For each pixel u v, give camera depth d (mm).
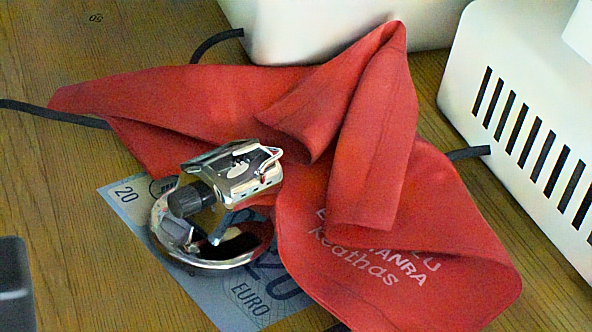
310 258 469
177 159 528
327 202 491
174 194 440
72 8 672
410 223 476
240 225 452
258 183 435
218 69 575
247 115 562
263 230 477
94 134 554
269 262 471
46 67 611
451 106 543
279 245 455
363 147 514
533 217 481
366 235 478
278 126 539
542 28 490
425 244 463
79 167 530
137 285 458
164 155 530
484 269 466
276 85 578
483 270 465
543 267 471
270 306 448
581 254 449
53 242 481
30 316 375
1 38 638
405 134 519
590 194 436
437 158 501
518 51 480
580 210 444
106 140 550
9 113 570
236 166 435
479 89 512
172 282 459
